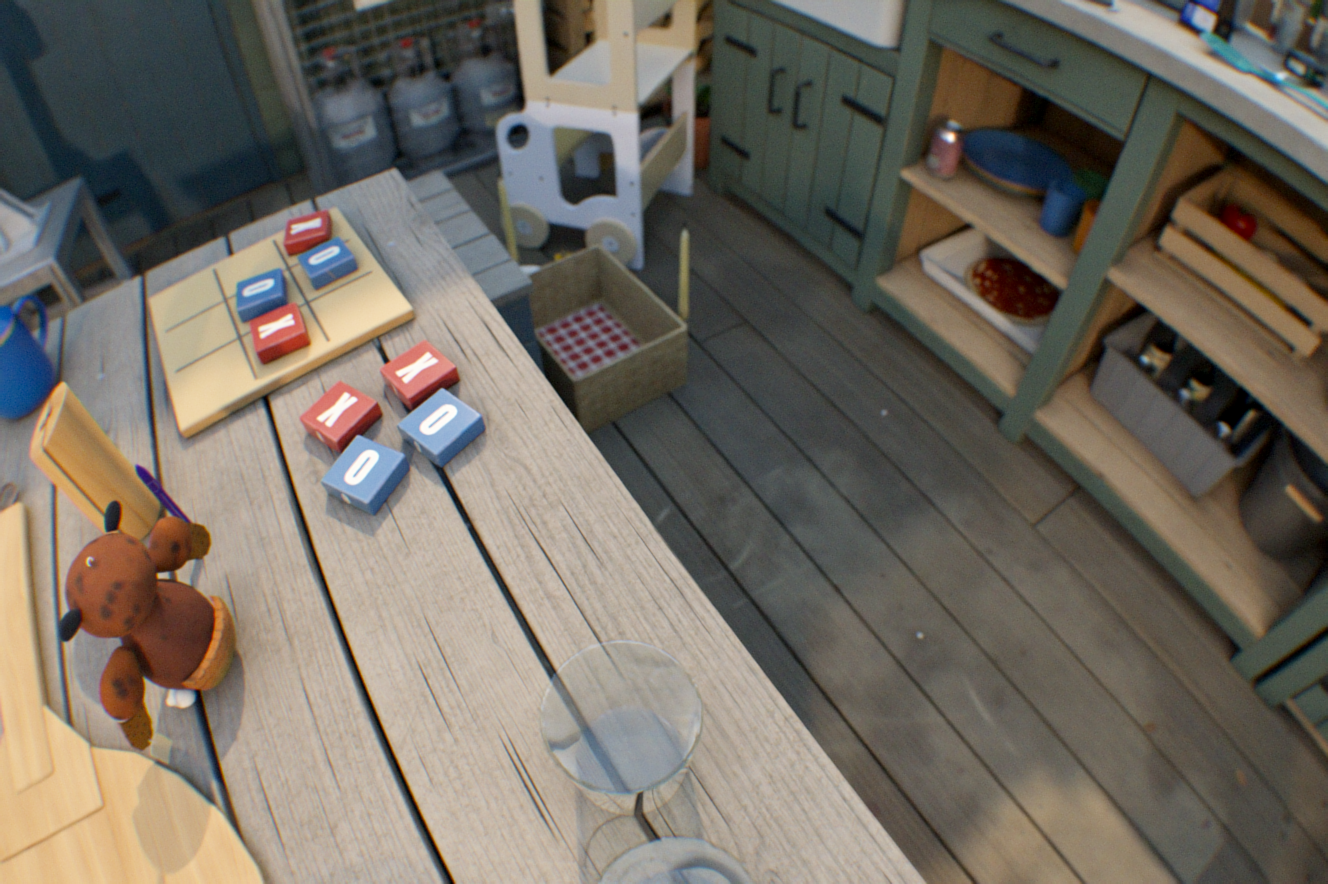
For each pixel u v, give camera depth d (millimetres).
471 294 668
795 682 1162
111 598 327
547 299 1678
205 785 377
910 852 969
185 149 1995
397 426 544
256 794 377
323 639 446
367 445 530
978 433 1496
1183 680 1104
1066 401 1397
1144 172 939
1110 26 835
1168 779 990
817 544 1333
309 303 649
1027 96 1518
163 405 588
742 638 1217
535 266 1885
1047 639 1183
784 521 1367
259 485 528
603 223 1766
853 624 1226
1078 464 1319
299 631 450
